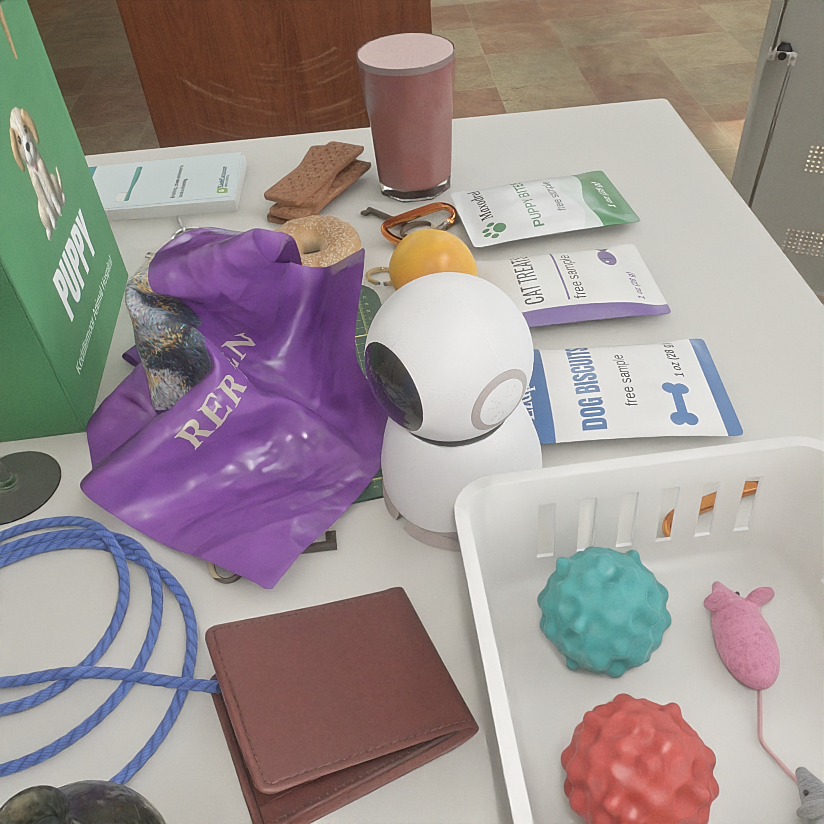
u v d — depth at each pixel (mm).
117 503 494
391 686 387
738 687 401
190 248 507
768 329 602
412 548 479
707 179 769
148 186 811
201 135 2066
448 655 426
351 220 759
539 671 414
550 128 871
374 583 462
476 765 384
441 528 463
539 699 403
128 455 488
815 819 334
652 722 328
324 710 368
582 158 817
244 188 820
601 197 727
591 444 530
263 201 798
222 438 505
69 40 3469
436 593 455
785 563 447
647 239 701
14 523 514
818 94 1394
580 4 3354
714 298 634
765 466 417
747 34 2988
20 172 513
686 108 2571
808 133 1442
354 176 790
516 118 895
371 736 363
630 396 531
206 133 2064
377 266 700
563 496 415
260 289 516
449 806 371
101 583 476
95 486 486
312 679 379
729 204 734
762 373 568
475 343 378
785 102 1424
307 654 390
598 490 415
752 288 640
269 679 373
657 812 310
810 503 423
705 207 733
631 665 378
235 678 369
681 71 2784
